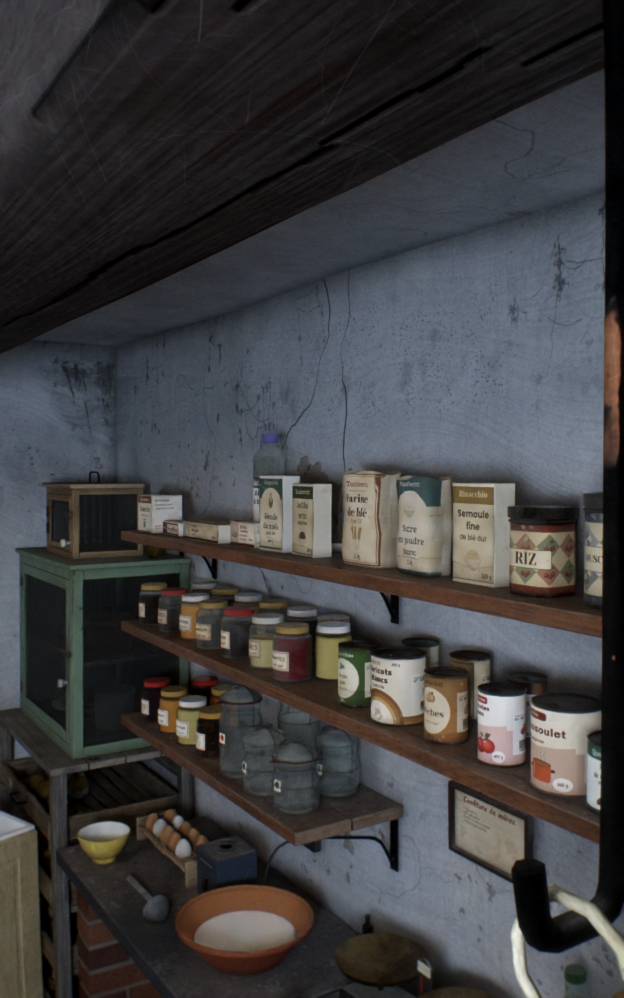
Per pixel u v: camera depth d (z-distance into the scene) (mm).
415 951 1711
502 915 1626
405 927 1871
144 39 307
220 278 2110
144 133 395
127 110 369
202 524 2176
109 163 433
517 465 1590
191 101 361
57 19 342
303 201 491
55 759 2602
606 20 241
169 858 2395
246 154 422
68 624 2623
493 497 1353
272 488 1916
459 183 1393
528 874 224
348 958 1696
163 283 2170
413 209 1543
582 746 1186
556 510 1242
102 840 2432
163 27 299
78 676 2600
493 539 1353
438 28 301
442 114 374
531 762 1235
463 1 284
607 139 242
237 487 2516
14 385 3165
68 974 2550
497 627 1637
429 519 1468
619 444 240
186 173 448
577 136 1190
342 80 343
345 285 2045
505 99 358
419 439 1825
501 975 1627
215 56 321
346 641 1690
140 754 2656
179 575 2773
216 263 1957
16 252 604
